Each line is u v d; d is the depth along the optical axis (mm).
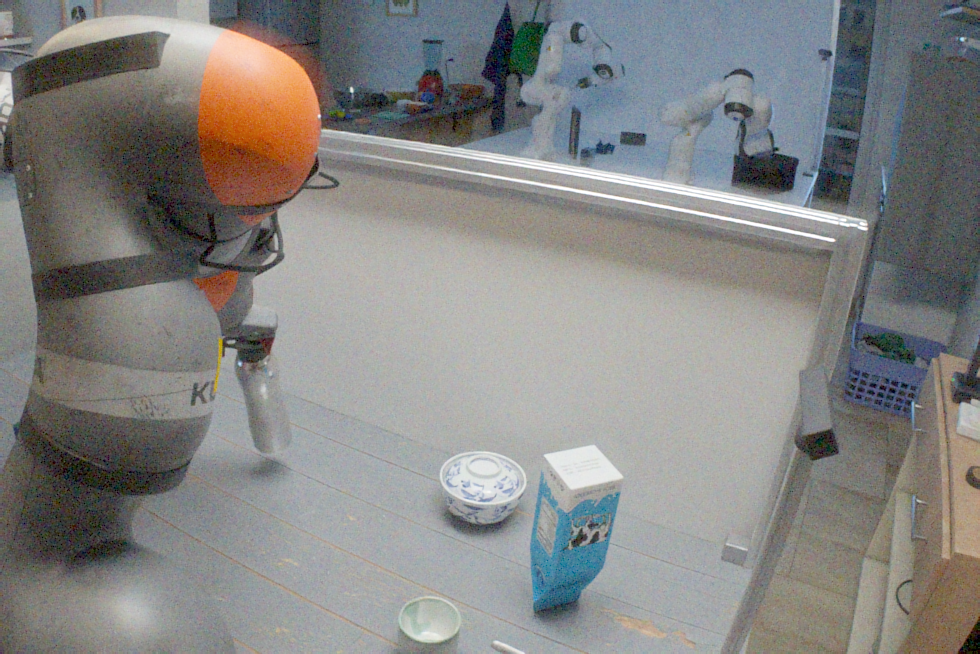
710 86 2715
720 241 1008
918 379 2688
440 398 1375
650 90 4088
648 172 3388
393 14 5159
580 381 1202
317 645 959
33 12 2451
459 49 4958
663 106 2968
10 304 2670
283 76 500
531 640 968
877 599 1713
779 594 1908
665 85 4029
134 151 474
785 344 994
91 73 461
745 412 1056
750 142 2948
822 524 2184
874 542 1859
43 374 473
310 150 529
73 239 466
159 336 476
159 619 474
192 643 479
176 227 615
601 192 1056
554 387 1233
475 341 1294
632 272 1097
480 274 1248
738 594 1028
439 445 1412
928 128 2411
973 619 938
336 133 1311
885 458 2507
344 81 5613
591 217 1108
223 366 1702
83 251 467
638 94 4143
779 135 3716
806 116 3595
